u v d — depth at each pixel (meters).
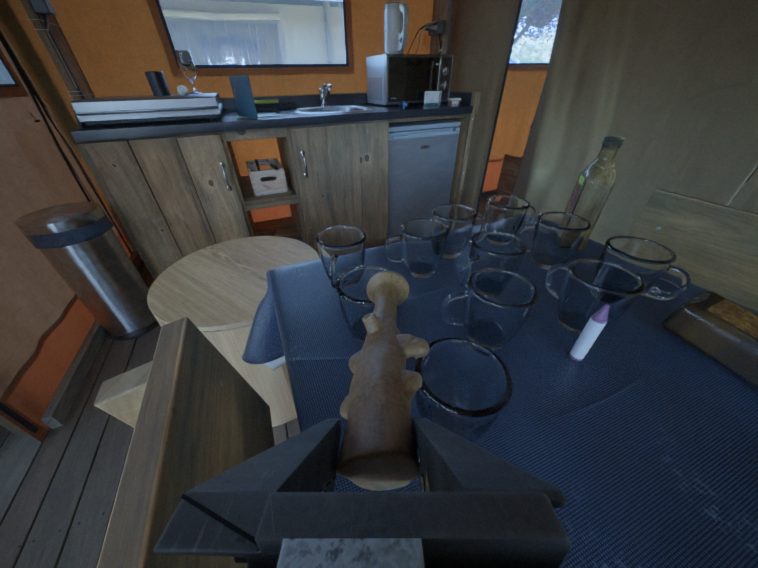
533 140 1.632
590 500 0.265
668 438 0.309
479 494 0.052
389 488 0.133
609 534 0.246
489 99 1.926
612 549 0.238
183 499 0.057
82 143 1.258
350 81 2.095
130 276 1.418
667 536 0.244
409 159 1.885
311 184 1.710
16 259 1.165
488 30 1.808
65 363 1.290
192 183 1.479
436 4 1.935
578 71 1.387
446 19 1.884
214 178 1.504
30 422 1.059
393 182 1.932
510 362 0.394
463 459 0.076
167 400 0.246
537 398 0.350
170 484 0.204
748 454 0.294
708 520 0.252
